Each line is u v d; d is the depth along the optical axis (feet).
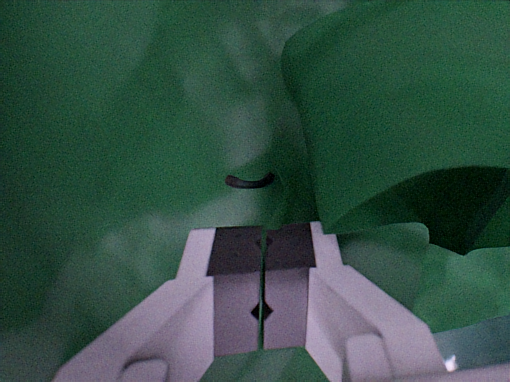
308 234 0.296
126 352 0.194
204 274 0.251
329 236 0.294
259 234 0.292
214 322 0.258
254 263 0.264
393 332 0.215
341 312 0.241
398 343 0.209
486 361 3.679
